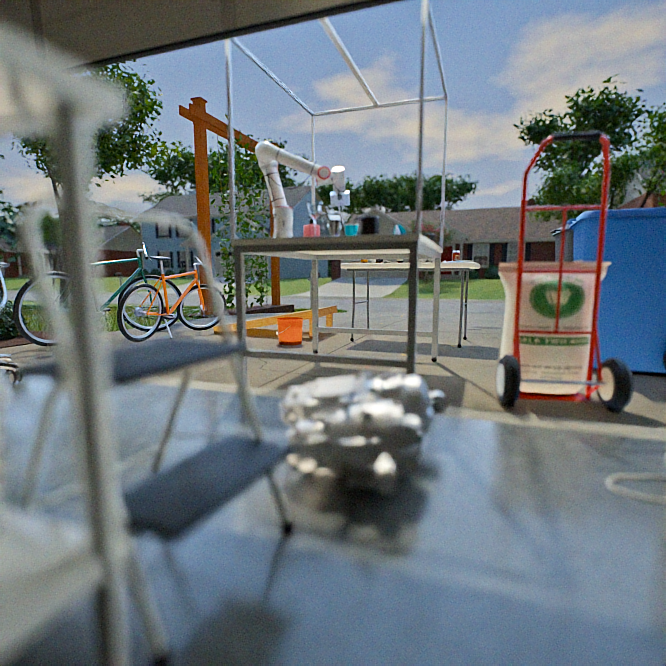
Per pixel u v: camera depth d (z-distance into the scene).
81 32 2.298
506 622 0.788
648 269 2.607
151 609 0.698
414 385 1.482
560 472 1.387
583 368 2.196
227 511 1.157
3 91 0.447
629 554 0.980
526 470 1.401
